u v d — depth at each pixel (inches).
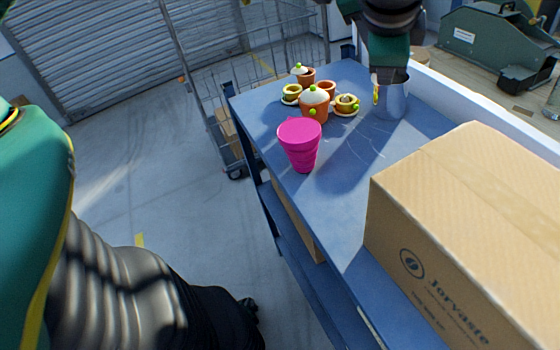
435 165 13.02
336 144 24.48
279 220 39.22
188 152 88.55
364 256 17.11
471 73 33.56
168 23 43.04
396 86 22.81
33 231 8.35
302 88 31.85
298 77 30.70
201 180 78.73
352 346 26.61
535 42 28.06
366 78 31.62
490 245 9.75
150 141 97.14
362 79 31.56
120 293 18.19
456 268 9.77
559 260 8.68
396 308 14.53
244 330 28.14
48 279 8.61
